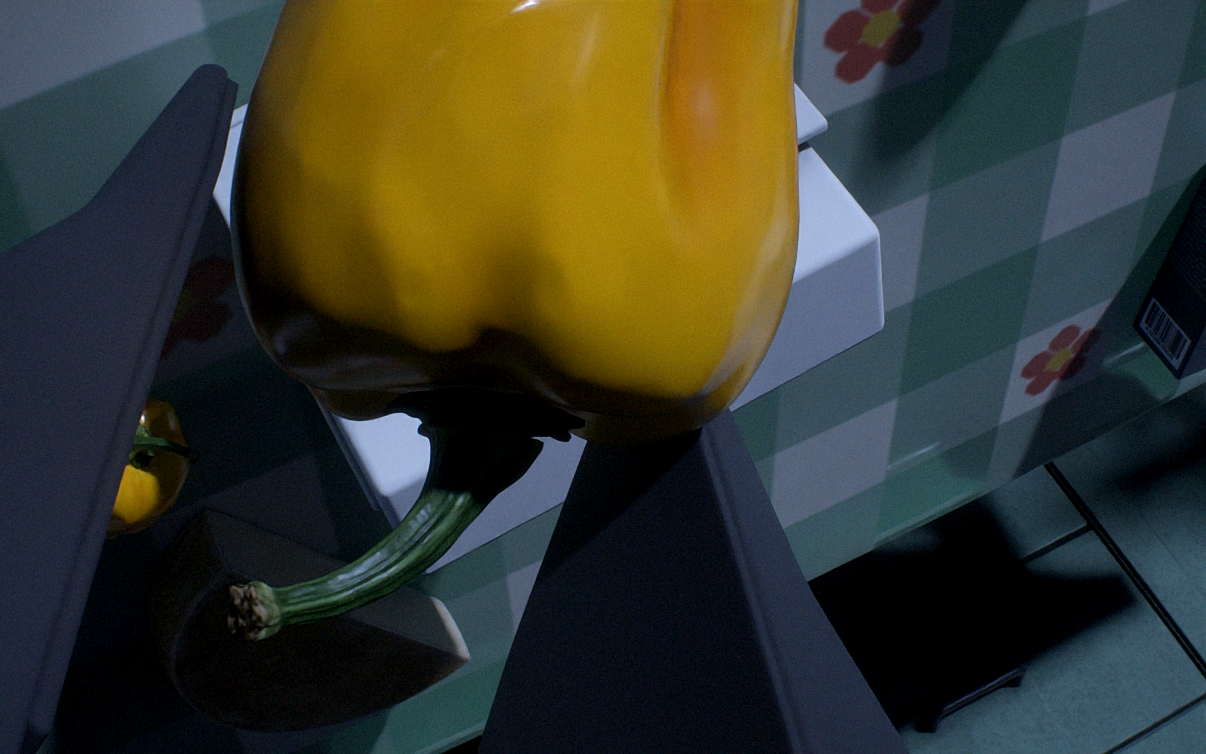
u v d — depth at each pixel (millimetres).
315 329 117
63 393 90
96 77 454
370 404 135
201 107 123
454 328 114
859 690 120
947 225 693
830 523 823
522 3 109
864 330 470
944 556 2078
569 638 138
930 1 592
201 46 464
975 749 1931
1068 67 656
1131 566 2060
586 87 110
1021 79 647
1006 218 710
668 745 121
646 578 133
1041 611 2030
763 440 742
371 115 111
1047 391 834
